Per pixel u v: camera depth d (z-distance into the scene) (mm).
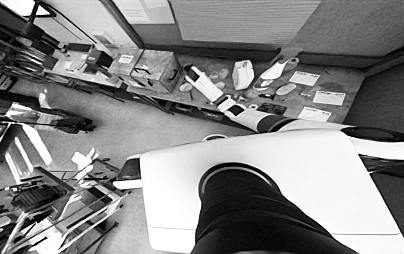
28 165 2291
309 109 516
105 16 614
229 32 385
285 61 378
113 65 622
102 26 697
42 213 899
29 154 2341
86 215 1589
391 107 405
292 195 86
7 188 901
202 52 660
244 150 100
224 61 661
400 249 70
